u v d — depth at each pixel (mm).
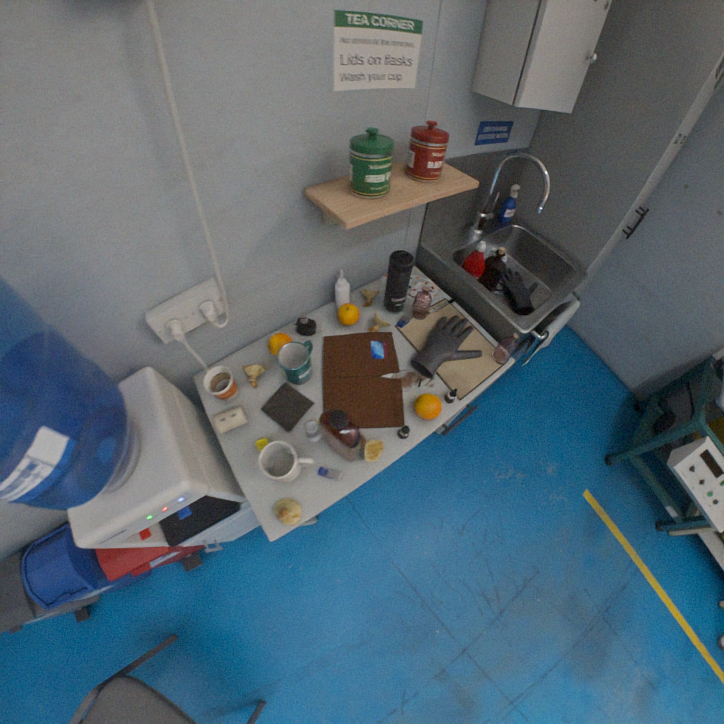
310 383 760
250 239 583
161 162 360
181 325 578
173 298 553
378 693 782
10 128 177
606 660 734
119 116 269
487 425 1472
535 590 1003
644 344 1370
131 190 360
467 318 887
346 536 1182
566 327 1850
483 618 956
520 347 1049
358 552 1144
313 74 384
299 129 457
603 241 825
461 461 1371
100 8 152
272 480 624
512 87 475
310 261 740
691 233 877
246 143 423
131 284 474
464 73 514
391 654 887
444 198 843
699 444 753
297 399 719
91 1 140
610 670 698
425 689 785
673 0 239
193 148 376
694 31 249
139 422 493
